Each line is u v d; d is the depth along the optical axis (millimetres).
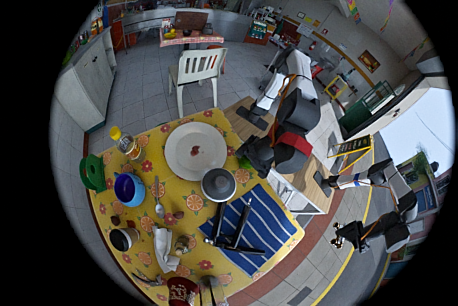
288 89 267
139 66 1293
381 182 275
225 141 455
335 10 1879
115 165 229
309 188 598
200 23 925
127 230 128
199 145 401
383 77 1885
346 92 3150
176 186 308
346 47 2431
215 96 1300
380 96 2199
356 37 1971
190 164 357
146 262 117
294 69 272
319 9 2248
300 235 351
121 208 177
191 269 173
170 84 1170
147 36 1857
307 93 228
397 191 150
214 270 197
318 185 632
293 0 2620
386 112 1357
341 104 3461
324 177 683
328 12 2107
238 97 1700
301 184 594
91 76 336
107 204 149
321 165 725
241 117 672
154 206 244
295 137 212
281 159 214
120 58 1174
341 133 2494
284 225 359
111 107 826
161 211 246
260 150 304
